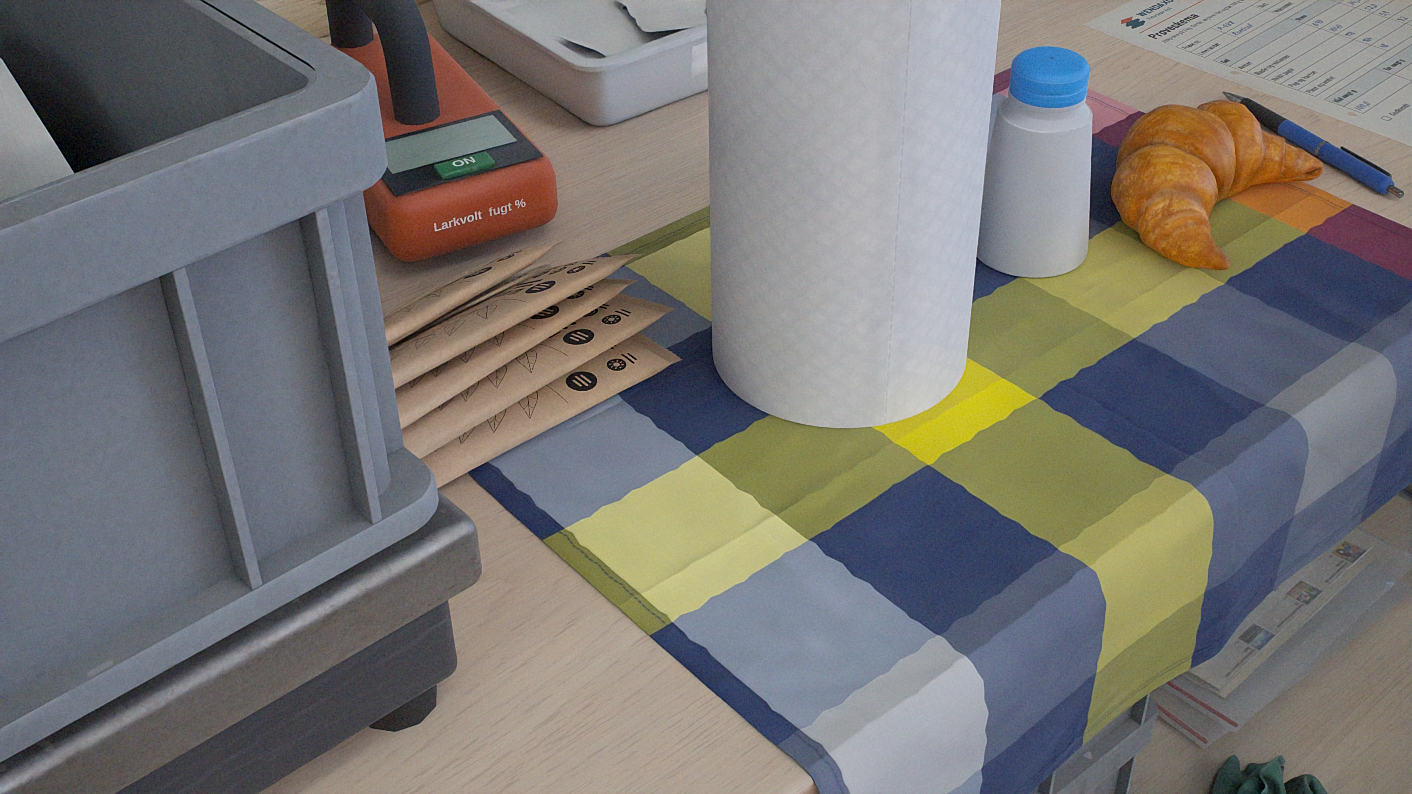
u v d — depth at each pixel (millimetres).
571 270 780
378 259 892
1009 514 719
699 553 703
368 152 479
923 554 700
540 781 609
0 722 484
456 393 733
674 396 789
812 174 689
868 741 622
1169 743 1555
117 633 510
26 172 580
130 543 498
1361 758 1537
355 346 525
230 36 508
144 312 465
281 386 511
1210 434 759
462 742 624
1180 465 741
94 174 435
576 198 939
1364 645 1650
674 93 1019
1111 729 1334
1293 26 1098
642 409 782
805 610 675
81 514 481
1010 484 734
